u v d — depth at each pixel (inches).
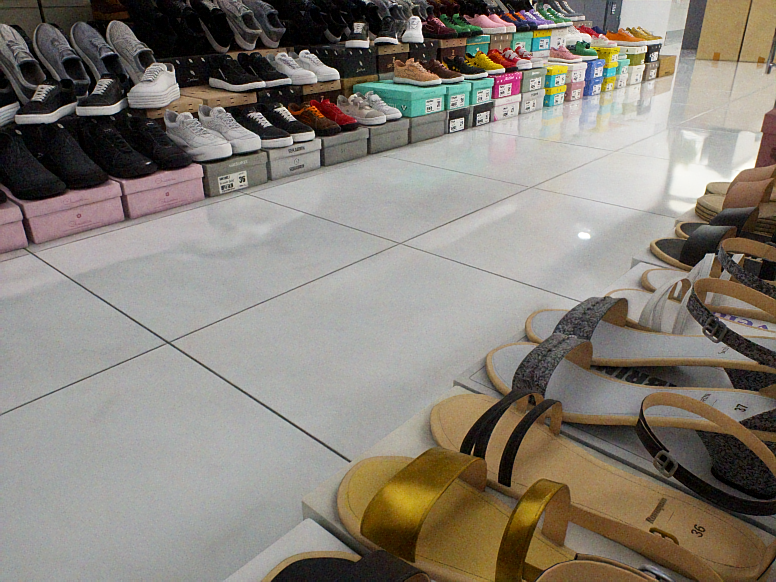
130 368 38.14
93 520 27.15
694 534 14.97
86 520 27.15
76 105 70.95
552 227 60.07
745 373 19.21
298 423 33.11
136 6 85.82
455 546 14.93
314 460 30.49
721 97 130.48
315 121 81.41
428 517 15.78
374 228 60.26
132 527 26.77
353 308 45.09
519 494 16.54
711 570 11.69
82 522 27.05
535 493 13.14
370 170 79.84
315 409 34.21
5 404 34.90
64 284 49.28
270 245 56.47
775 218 33.59
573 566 8.64
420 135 94.41
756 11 186.00
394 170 79.73
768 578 14.41
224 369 37.92
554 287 47.96
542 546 14.79
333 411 34.03
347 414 33.78
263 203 67.77
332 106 84.81
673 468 13.29
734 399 17.43
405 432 19.29
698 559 11.94
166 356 39.36
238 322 43.32
